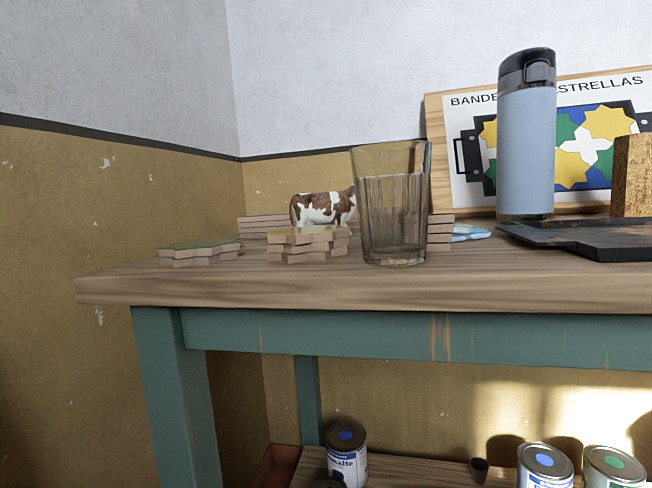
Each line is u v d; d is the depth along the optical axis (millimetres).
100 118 510
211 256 369
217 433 790
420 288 262
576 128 661
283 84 892
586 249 277
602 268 243
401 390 952
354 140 872
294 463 1068
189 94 731
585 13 713
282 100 899
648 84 659
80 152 476
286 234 347
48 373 422
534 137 465
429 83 808
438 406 933
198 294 312
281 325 352
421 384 935
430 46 795
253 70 906
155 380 384
